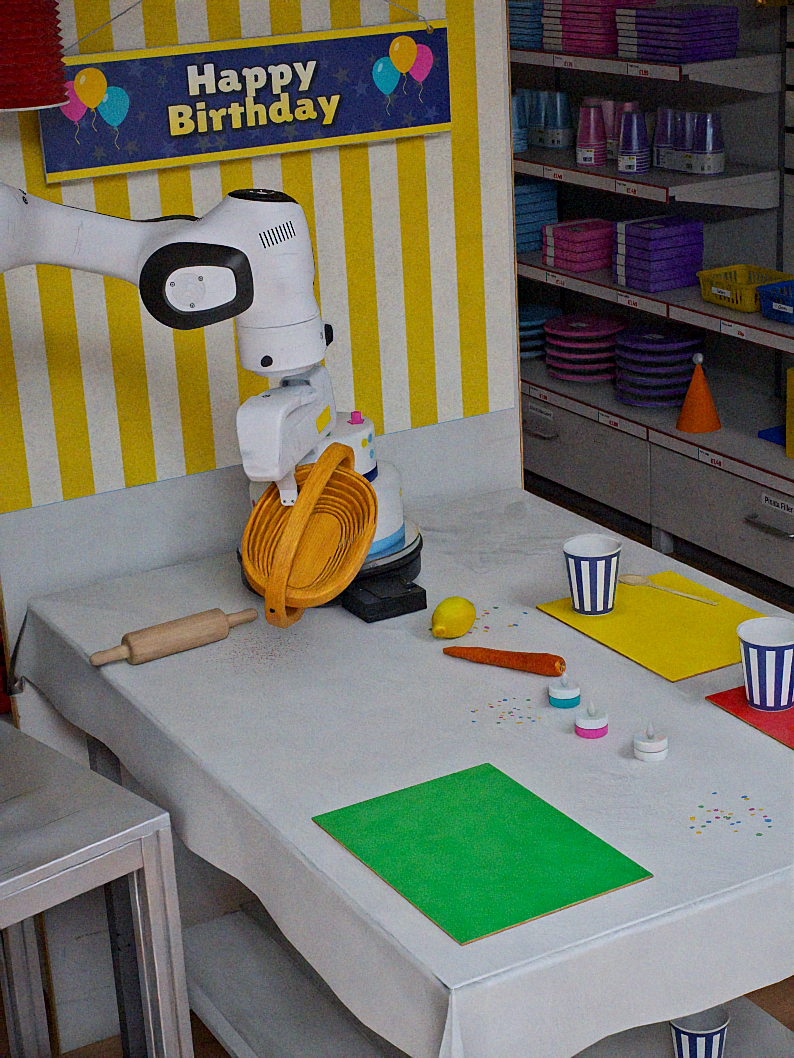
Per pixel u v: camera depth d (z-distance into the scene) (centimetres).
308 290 194.8
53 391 263.9
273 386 280.2
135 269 200.7
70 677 253.0
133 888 218.5
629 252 481.2
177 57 256.4
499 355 297.9
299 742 218.8
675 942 181.3
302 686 233.6
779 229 477.3
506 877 186.7
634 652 236.9
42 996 253.7
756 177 469.7
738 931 184.7
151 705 230.7
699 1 486.9
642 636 241.6
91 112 252.7
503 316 296.3
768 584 453.6
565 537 278.9
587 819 197.9
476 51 281.7
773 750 210.5
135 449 272.2
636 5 482.2
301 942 196.3
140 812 216.1
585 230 504.1
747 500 444.8
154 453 273.8
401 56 272.4
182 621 244.6
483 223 290.1
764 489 438.3
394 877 187.8
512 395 301.1
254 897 302.8
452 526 286.0
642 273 478.2
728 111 485.6
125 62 253.1
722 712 220.4
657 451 472.8
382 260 283.4
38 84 236.0
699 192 462.7
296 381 203.0
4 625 269.6
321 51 266.3
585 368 509.4
